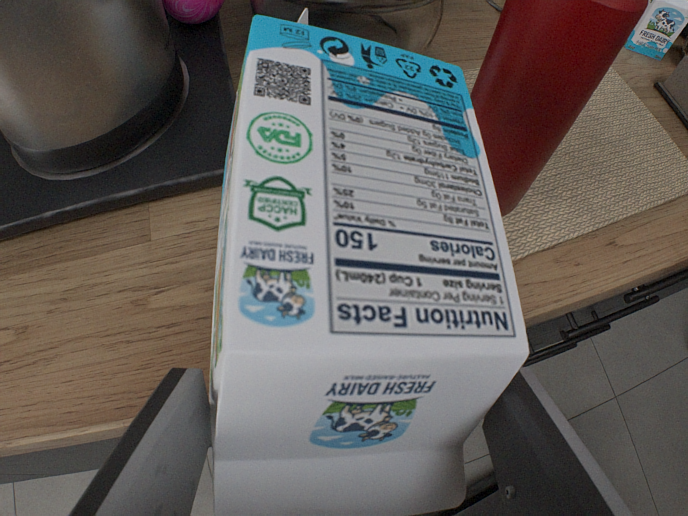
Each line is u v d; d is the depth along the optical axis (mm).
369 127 93
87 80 243
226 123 333
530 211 337
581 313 712
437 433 94
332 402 77
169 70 312
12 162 305
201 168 312
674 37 442
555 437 72
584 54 148
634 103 419
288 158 82
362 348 71
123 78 264
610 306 786
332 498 86
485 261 89
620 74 449
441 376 80
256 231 73
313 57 96
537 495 68
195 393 94
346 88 96
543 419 78
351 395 77
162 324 279
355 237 80
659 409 1167
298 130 86
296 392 73
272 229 75
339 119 91
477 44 441
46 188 295
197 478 91
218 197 327
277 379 70
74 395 252
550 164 363
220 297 85
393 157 92
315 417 79
